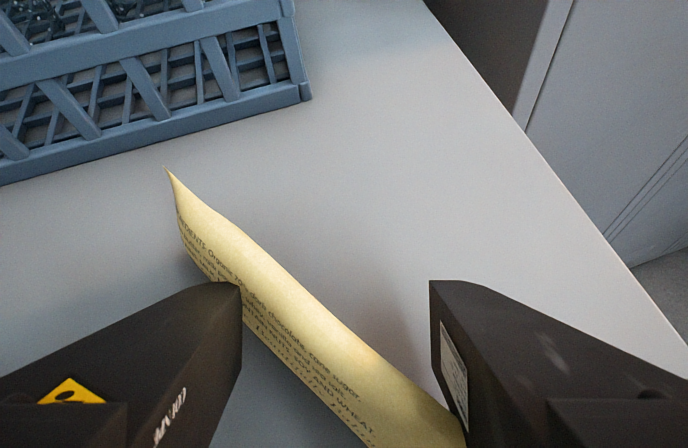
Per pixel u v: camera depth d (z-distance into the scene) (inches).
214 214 5.17
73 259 7.41
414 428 3.60
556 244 6.78
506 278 6.50
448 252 6.87
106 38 6.99
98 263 7.31
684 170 22.13
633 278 6.32
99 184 8.48
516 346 3.27
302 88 9.14
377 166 8.14
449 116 8.81
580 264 6.53
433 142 8.40
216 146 8.86
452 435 3.55
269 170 8.32
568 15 10.73
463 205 7.41
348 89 9.63
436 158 8.14
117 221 7.85
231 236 4.92
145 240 7.53
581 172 18.18
